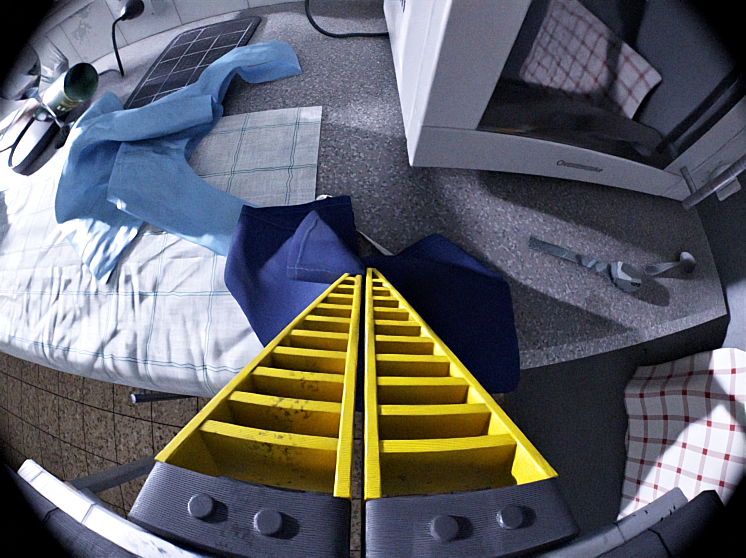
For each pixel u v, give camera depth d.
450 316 0.207
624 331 0.216
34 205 0.226
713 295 0.238
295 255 0.144
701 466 0.190
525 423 0.878
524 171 0.241
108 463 0.807
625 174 0.230
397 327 0.092
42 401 0.829
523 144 0.207
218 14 0.374
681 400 0.269
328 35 0.324
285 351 0.073
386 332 0.093
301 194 0.239
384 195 0.245
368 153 0.259
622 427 0.452
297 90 0.287
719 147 0.153
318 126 0.267
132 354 0.183
